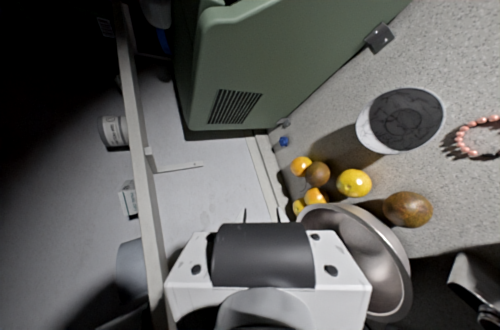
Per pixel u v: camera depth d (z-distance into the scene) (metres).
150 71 0.602
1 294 0.298
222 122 0.494
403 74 0.318
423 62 0.293
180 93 0.487
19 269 0.317
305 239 0.085
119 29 0.387
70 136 0.426
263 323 0.064
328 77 0.432
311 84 0.440
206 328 0.091
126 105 0.333
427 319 0.344
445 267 0.309
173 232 0.457
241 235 0.090
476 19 0.241
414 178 0.328
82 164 0.417
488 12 0.232
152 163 0.399
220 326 0.071
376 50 0.347
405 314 0.275
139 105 0.427
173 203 0.483
